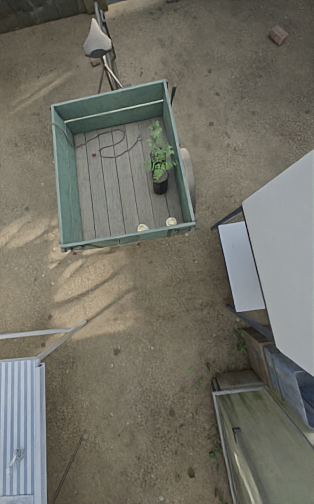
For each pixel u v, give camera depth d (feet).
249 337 4.675
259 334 4.588
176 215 3.891
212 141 6.167
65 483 4.901
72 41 7.453
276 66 6.430
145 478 4.758
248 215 3.166
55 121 3.609
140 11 7.408
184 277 5.514
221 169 5.978
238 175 5.892
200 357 5.120
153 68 6.882
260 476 2.682
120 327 5.445
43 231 6.178
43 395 3.214
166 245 5.719
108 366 5.291
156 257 5.686
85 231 4.013
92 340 5.445
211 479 4.634
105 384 5.220
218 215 5.741
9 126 7.037
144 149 4.220
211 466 4.682
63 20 7.645
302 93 6.172
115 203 4.060
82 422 5.109
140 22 7.301
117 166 4.210
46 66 7.356
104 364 5.308
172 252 5.665
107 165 4.235
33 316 5.722
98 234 3.977
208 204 5.826
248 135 6.097
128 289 5.619
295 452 2.920
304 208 1.961
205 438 4.792
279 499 2.412
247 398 4.102
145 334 5.351
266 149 5.949
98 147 4.337
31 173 6.608
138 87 3.524
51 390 5.330
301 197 1.979
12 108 7.169
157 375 5.135
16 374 3.205
